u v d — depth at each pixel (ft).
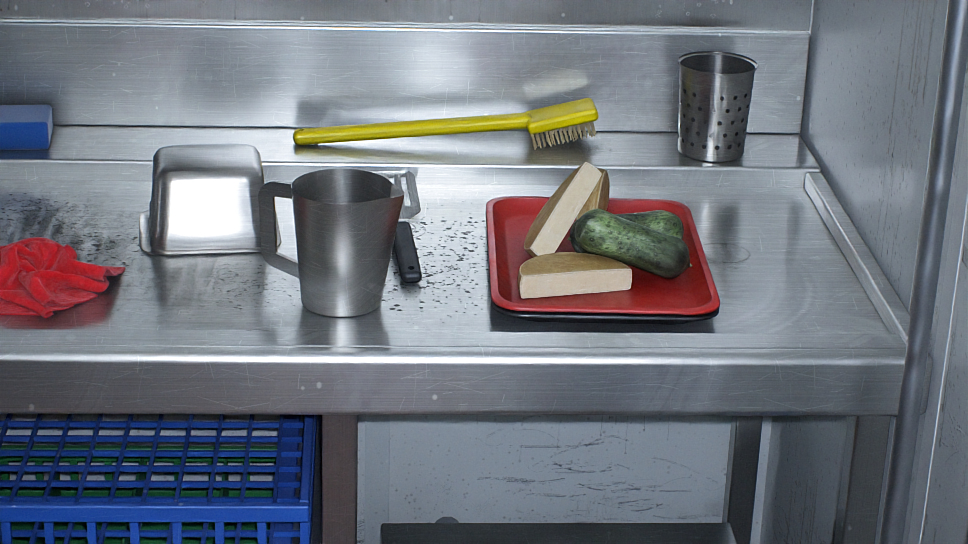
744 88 8.658
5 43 8.780
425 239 8.066
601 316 7.249
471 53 8.924
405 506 9.919
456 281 7.669
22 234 7.975
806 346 7.071
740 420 9.523
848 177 8.329
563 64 8.969
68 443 9.670
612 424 9.801
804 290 7.699
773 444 9.797
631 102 9.061
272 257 7.455
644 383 6.962
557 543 9.070
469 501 9.929
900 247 7.517
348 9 8.860
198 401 6.890
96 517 7.274
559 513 9.987
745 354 6.969
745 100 8.697
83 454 8.225
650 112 9.085
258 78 8.913
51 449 8.959
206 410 6.909
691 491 9.980
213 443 9.716
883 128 7.774
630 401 6.987
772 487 9.812
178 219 7.812
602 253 7.569
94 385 6.842
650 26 8.972
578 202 7.784
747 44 8.981
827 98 8.715
